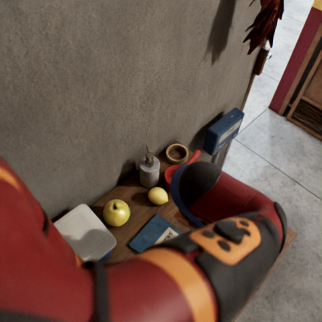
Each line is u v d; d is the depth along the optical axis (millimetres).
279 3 823
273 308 1603
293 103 2441
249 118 2548
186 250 229
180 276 201
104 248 790
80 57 594
